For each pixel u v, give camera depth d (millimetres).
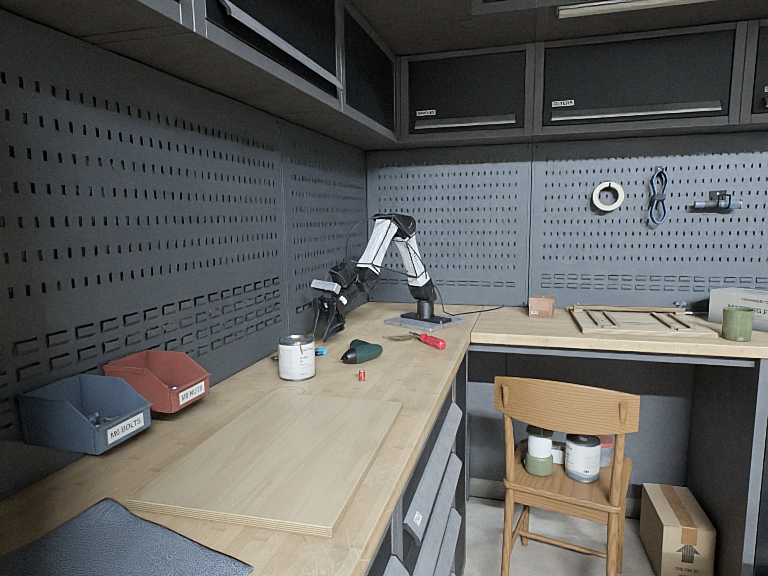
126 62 930
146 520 670
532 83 1888
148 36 828
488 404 2369
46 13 737
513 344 1707
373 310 2170
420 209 2262
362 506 705
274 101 1307
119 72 915
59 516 692
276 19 1068
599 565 1973
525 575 1923
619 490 1560
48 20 763
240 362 1328
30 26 752
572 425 1530
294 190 1606
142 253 980
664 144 1971
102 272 889
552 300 1960
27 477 766
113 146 906
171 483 744
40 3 703
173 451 879
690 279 2012
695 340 1594
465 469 1827
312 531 640
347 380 1247
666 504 1957
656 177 1994
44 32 774
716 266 1982
